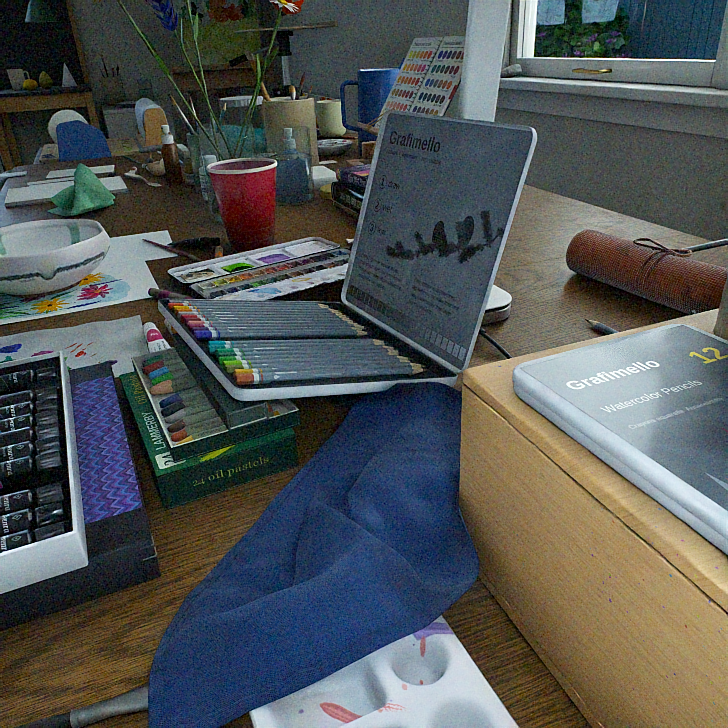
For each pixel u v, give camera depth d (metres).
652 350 0.292
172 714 0.278
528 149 0.462
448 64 1.212
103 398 0.490
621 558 0.226
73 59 3.691
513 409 0.276
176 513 0.409
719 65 1.222
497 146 0.488
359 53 2.704
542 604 0.286
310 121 1.357
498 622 0.323
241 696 0.270
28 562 0.318
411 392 0.491
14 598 0.328
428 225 0.554
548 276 0.761
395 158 0.596
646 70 1.382
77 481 0.382
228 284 0.752
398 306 0.586
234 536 0.388
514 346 0.599
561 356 0.291
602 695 0.256
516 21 1.753
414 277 0.568
